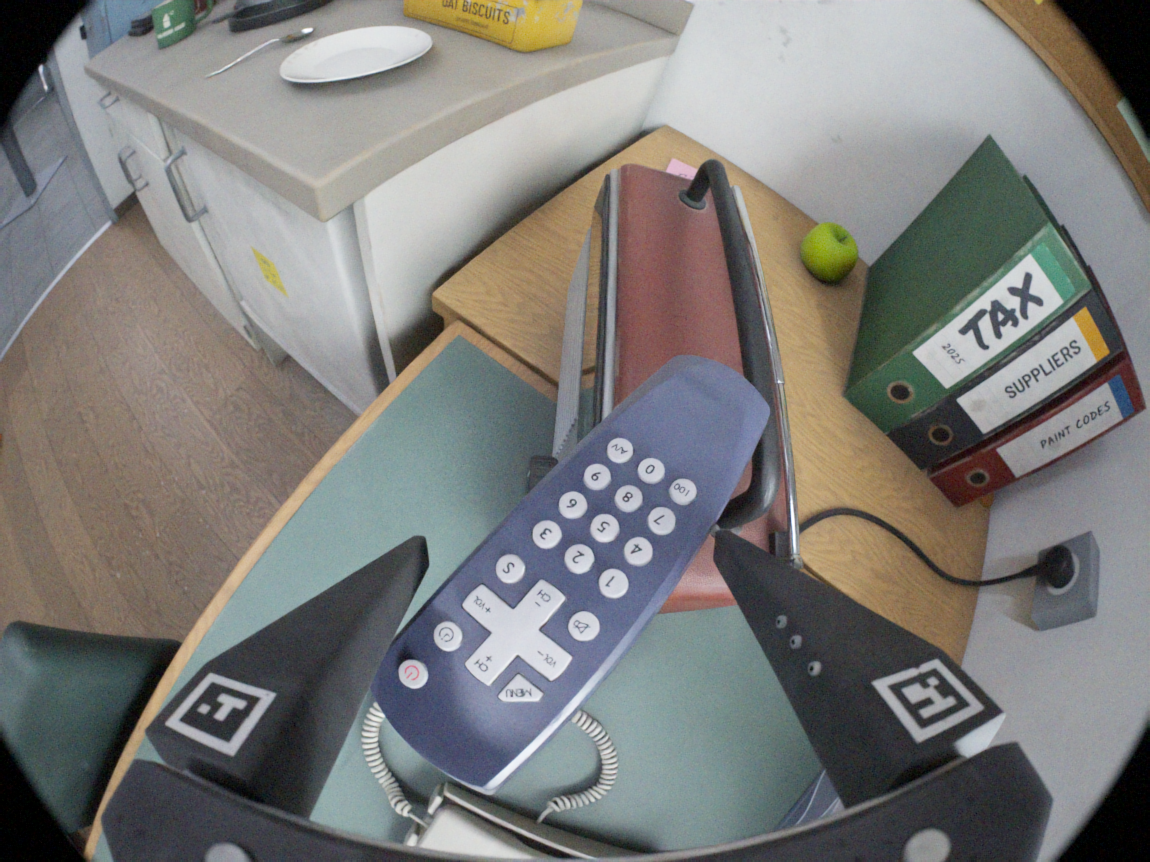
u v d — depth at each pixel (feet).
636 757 0.951
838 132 1.563
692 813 0.902
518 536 0.412
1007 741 0.756
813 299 1.713
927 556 1.365
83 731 0.489
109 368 3.099
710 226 0.901
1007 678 0.950
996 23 0.602
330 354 2.116
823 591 0.297
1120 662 0.451
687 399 0.488
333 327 1.781
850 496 1.377
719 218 0.735
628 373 0.715
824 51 1.284
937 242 1.264
